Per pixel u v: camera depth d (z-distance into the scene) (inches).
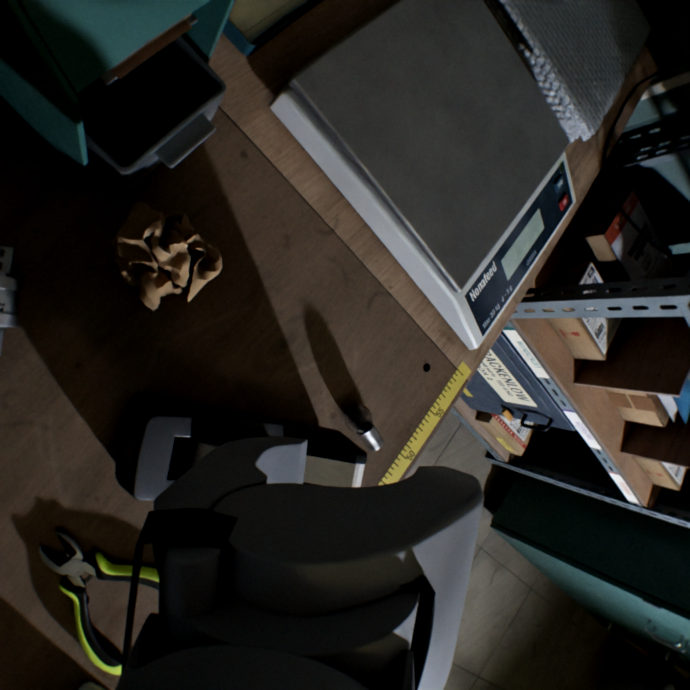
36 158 10.47
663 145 29.82
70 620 10.84
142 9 6.79
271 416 13.69
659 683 72.01
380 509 4.68
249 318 13.33
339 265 14.75
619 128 22.98
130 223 9.94
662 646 54.34
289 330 13.94
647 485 41.14
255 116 13.29
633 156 31.77
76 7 5.93
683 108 27.45
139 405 10.42
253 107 13.25
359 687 2.87
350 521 4.33
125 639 3.55
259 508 4.37
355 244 15.03
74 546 10.68
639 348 32.17
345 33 14.73
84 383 11.17
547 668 70.57
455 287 14.58
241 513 4.21
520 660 66.81
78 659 10.89
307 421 14.27
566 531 49.85
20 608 10.25
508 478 63.61
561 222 19.07
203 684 2.54
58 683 10.59
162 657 2.92
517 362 37.63
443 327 16.90
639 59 24.42
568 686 74.23
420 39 13.77
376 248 15.43
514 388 41.54
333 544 3.86
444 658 5.27
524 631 66.88
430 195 13.98
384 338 15.63
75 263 11.03
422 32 13.81
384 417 15.67
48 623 10.57
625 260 31.34
